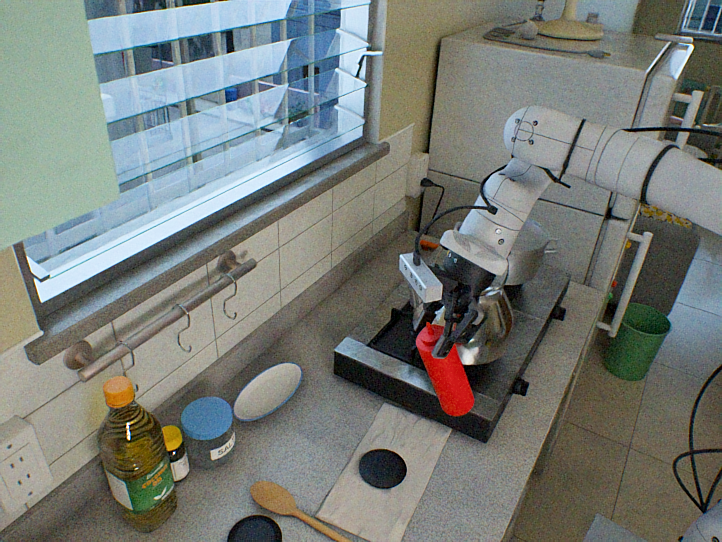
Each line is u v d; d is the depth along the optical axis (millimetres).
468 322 762
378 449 999
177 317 884
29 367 741
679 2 4683
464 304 781
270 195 1128
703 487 2019
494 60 1436
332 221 1330
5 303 685
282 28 1321
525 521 1878
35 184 358
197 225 982
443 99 1554
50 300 774
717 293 3116
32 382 752
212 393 1100
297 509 887
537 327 1206
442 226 1740
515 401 1126
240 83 939
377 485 934
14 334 709
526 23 1507
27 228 362
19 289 696
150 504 821
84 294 820
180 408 1027
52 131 356
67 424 827
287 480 946
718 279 3242
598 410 2324
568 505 1936
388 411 1084
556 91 1391
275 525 869
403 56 1378
